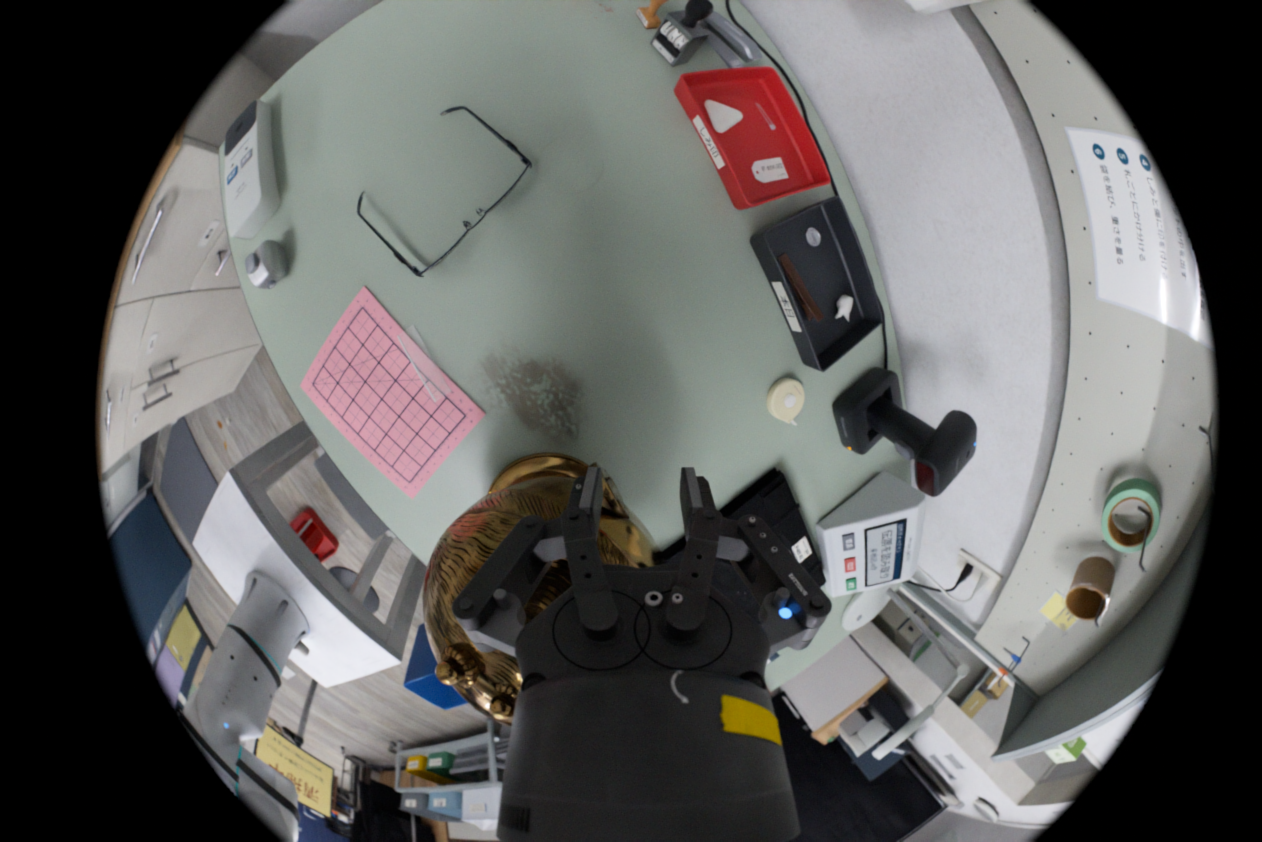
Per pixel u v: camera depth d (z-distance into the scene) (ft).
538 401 1.061
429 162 0.708
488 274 0.894
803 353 1.257
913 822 2.324
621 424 1.171
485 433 1.036
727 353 1.210
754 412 1.323
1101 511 0.507
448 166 0.736
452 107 0.656
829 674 4.839
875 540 1.546
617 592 0.365
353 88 0.455
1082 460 0.599
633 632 0.318
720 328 1.172
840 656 5.022
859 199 1.193
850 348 1.238
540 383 1.046
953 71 0.384
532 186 0.845
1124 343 0.303
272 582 0.905
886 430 1.268
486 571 0.371
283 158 0.438
